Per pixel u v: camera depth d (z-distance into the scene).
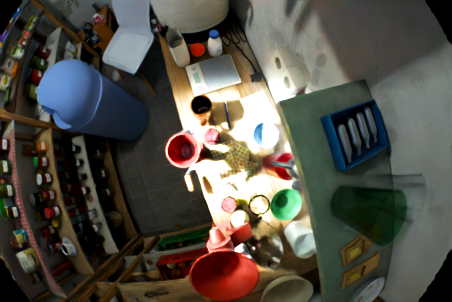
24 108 0.691
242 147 0.702
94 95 0.802
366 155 0.210
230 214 0.688
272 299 0.623
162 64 1.642
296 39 0.394
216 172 0.697
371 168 0.224
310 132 0.227
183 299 0.655
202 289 0.366
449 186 0.080
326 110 0.229
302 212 0.689
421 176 0.150
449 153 0.083
